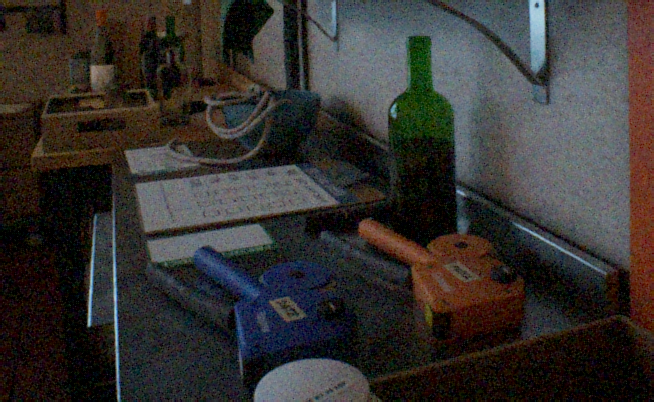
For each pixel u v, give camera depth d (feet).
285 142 3.712
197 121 4.779
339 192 3.000
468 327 1.716
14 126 8.018
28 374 5.302
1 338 5.888
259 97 3.786
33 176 8.106
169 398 1.467
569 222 2.032
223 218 2.670
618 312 1.781
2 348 5.712
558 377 1.383
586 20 1.926
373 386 1.218
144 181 3.247
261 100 3.589
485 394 1.313
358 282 2.078
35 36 9.502
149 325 1.810
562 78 2.040
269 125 3.489
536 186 2.188
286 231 2.540
